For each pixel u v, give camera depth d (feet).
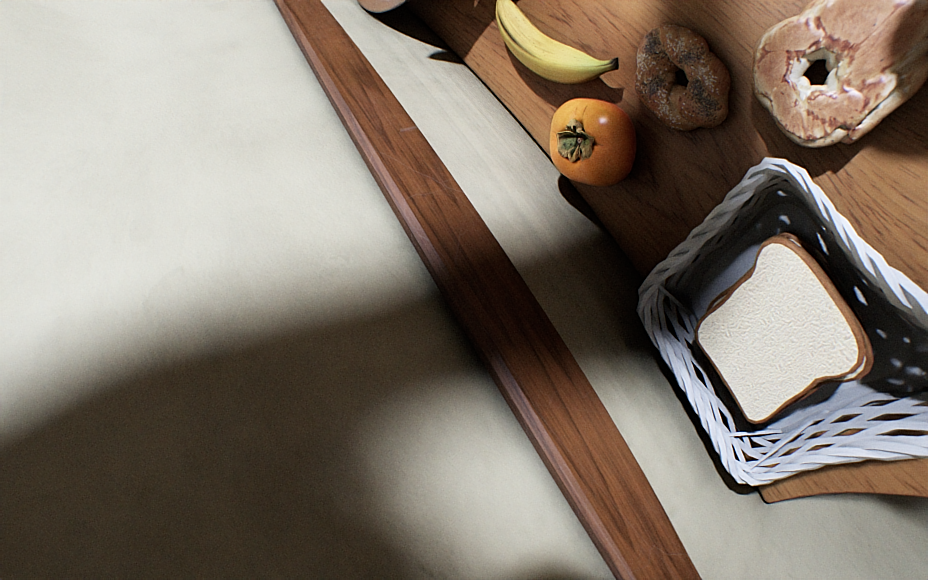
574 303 1.089
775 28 0.647
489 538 0.680
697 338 0.945
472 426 0.796
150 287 0.667
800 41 0.621
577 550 0.718
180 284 0.701
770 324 0.774
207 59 1.070
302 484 0.616
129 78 0.901
